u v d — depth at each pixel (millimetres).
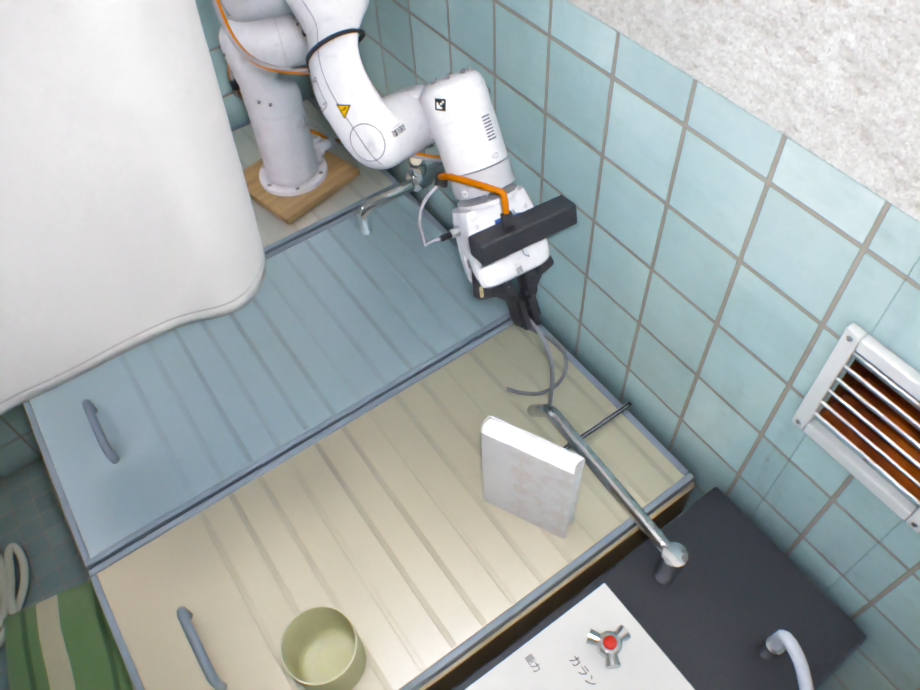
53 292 700
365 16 1149
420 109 837
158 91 622
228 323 1168
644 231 823
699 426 925
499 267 874
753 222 675
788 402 757
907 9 462
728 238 714
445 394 1070
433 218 1288
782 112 587
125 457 1027
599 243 912
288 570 920
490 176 826
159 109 631
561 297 1067
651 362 947
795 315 688
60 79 576
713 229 726
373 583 906
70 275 700
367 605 889
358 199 1330
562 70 802
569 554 918
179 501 983
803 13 527
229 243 773
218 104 706
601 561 946
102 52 574
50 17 540
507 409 1050
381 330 1144
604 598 858
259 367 1113
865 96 518
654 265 839
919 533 685
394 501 970
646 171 768
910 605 745
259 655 858
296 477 997
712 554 884
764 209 656
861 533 758
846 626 824
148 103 621
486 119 810
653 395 984
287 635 789
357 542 939
